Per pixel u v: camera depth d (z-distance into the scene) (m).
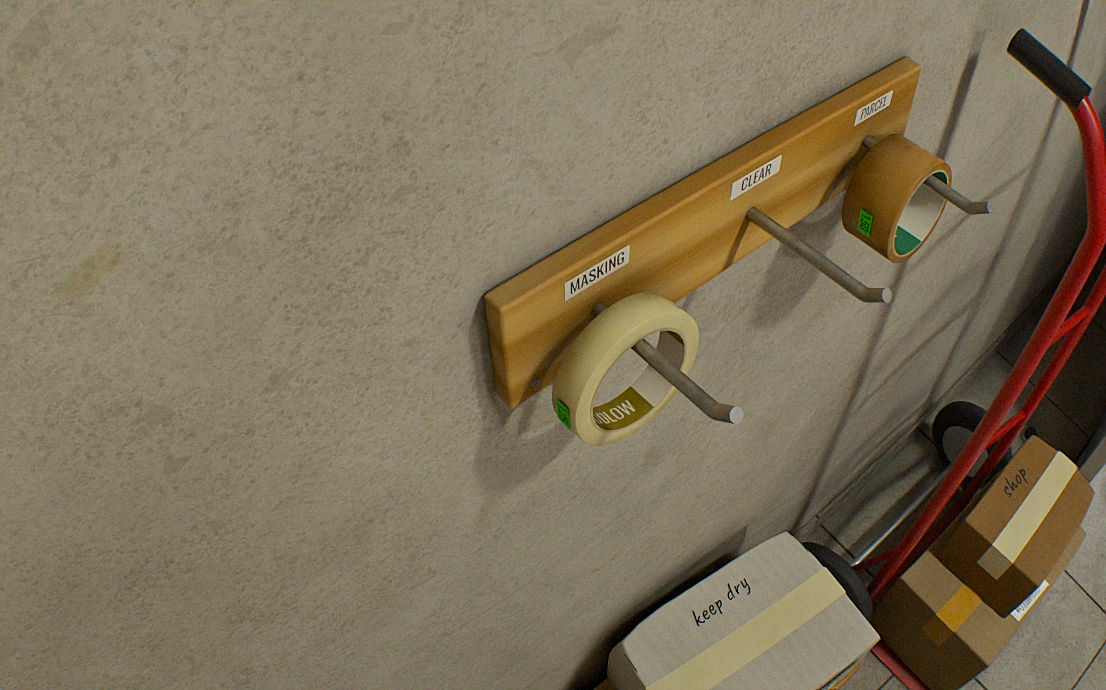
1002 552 1.205
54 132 0.280
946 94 0.772
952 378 1.697
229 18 0.302
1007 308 1.683
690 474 0.956
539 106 0.445
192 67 0.305
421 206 0.439
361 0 0.336
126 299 0.352
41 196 0.292
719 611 1.133
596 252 0.532
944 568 1.344
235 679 0.621
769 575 1.161
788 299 0.820
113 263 0.336
